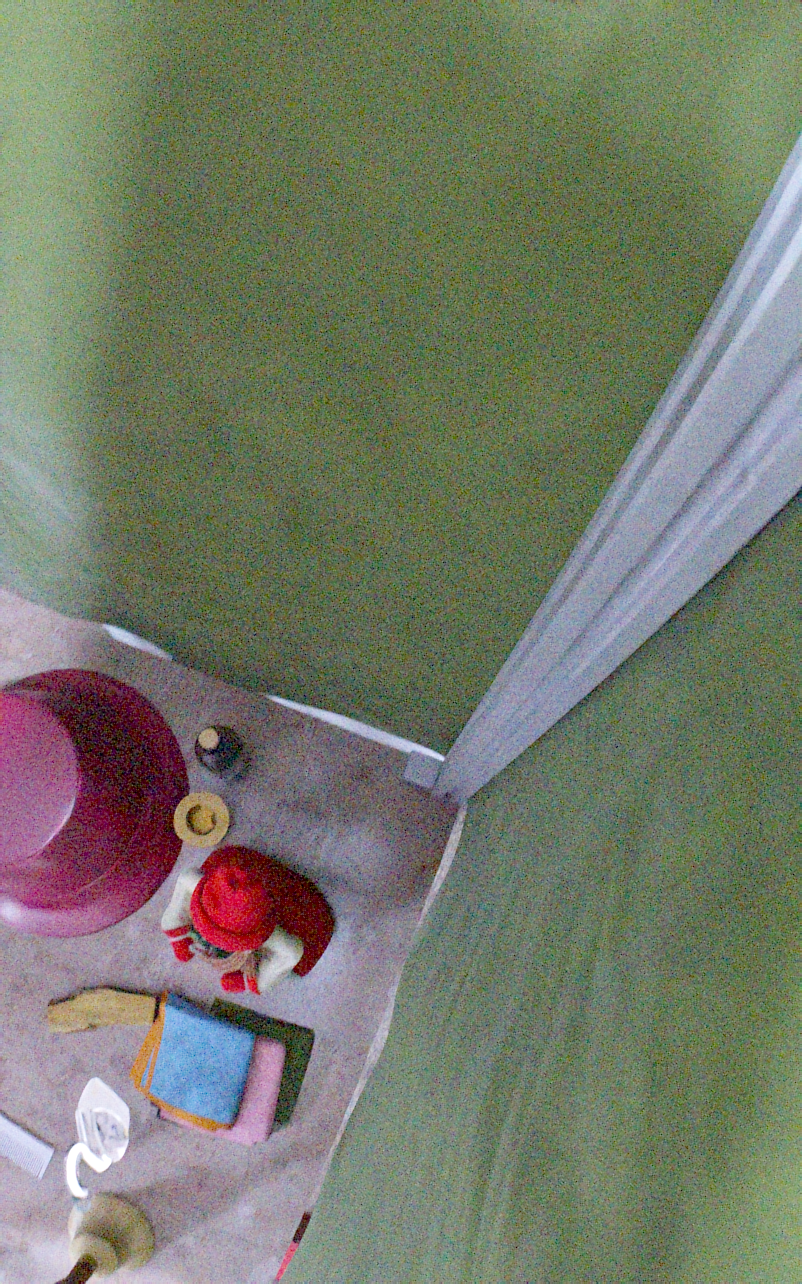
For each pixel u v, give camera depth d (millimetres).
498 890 329
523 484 220
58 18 109
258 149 137
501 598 299
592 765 245
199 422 254
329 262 164
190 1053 489
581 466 199
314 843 588
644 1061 112
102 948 544
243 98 124
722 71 86
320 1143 491
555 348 163
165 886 568
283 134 131
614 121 104
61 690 604
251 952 444
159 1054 499
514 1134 147
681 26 82
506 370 177
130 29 111
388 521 277
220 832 568
